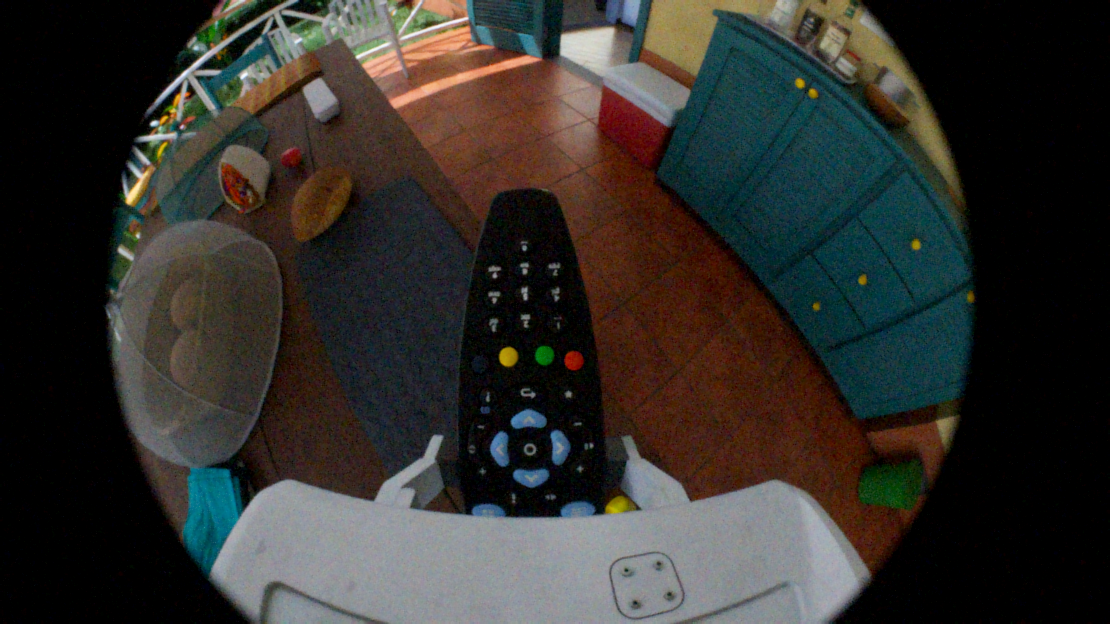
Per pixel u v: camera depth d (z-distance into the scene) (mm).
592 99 1680
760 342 1048
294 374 262
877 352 671
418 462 103
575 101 1663
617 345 1046
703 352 1034
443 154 1444
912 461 520
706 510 72
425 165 382
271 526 53
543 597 51
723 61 692
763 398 955
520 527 72
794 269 905
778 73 569
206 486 178
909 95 325
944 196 316
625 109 1285
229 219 358
